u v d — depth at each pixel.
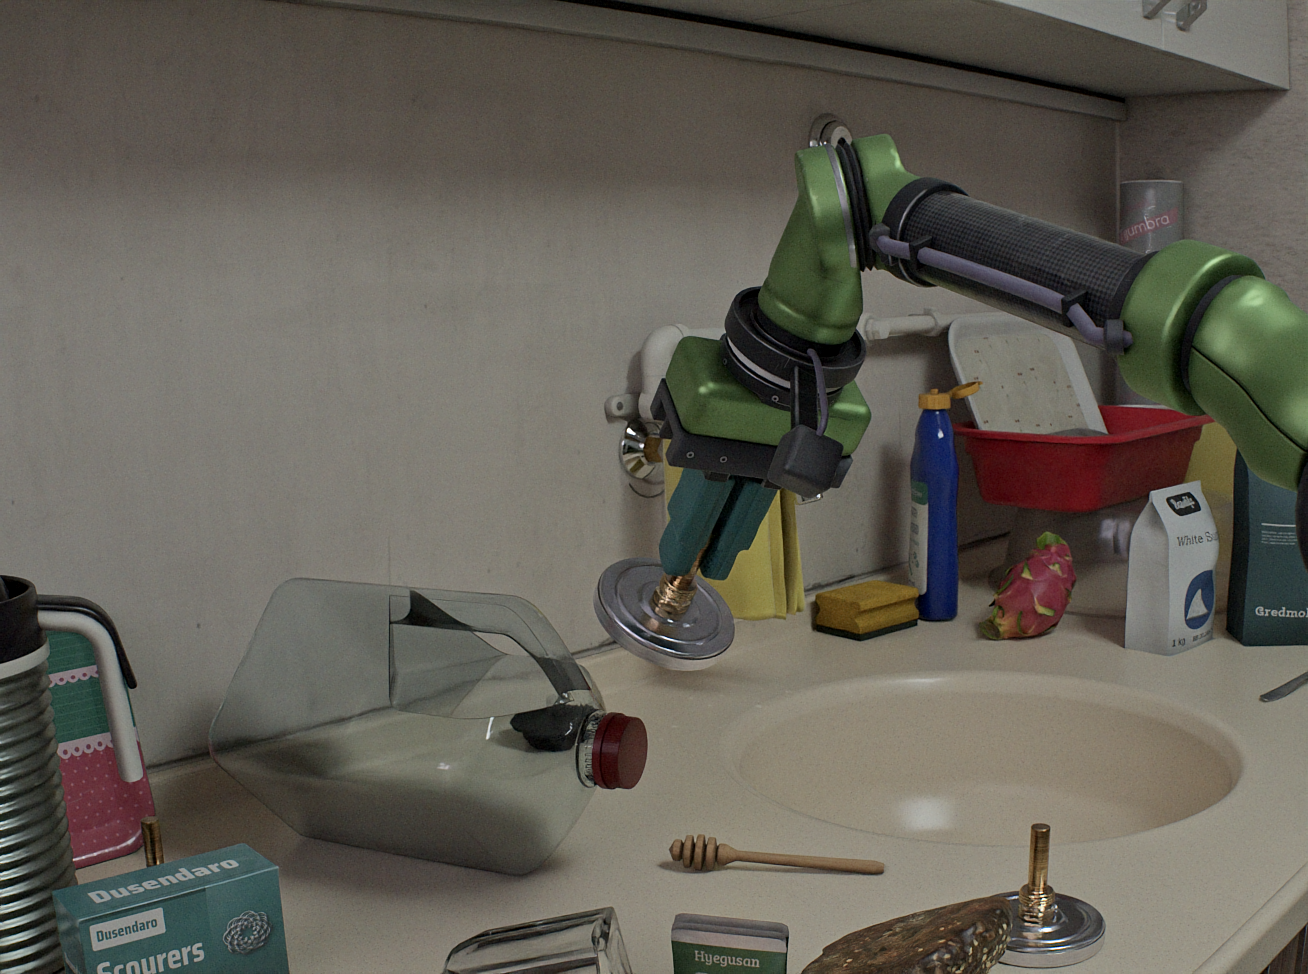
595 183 1.280
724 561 0.761
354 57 1.084
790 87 1.464
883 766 1.338
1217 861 0.882
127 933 0.689
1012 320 1.739
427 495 1.177
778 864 0.902
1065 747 1.307
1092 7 1.380
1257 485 1.376
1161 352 0.476
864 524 1.624
